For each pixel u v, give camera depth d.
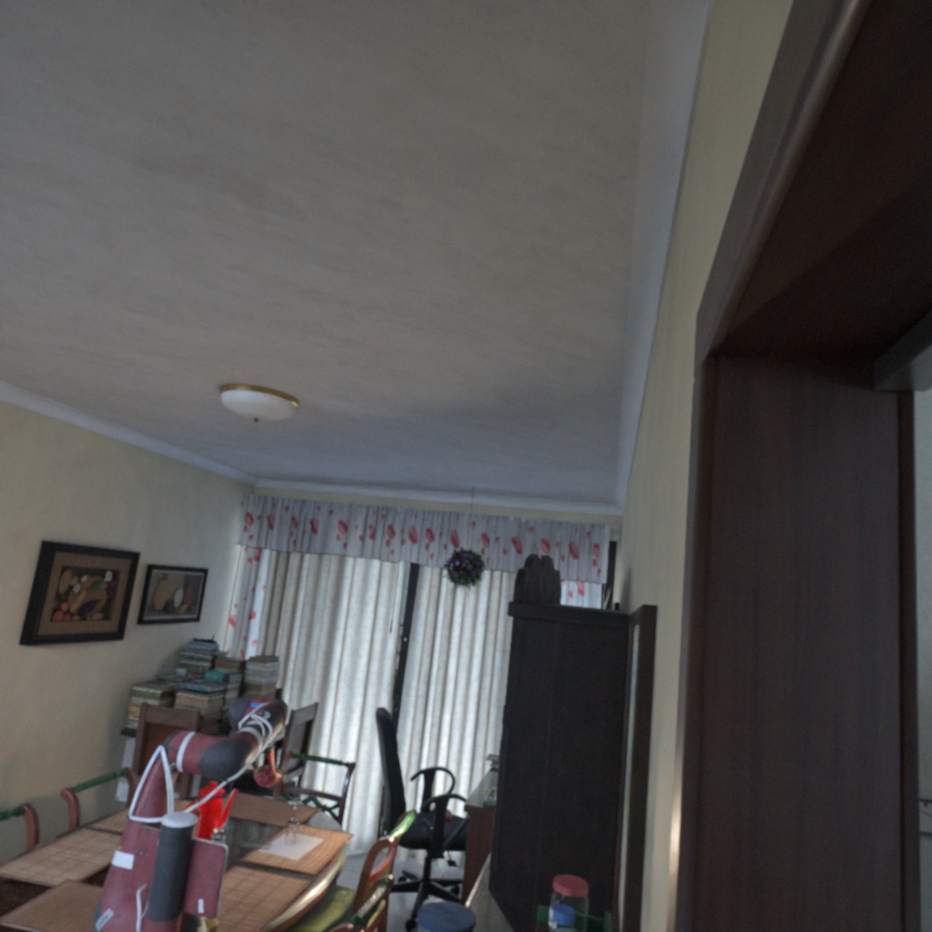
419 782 4.698
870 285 0.410
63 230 1.543
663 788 0.692
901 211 0.336
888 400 0.511
